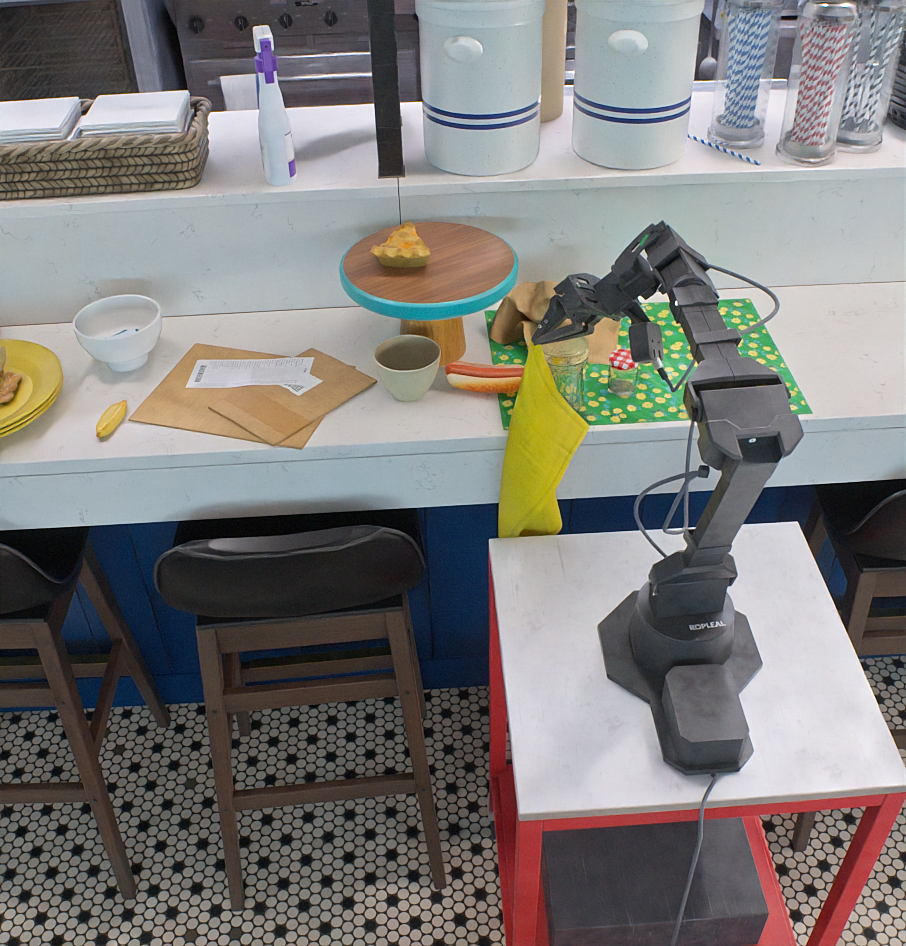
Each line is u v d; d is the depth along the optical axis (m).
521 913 1.336
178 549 1.460
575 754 1.248
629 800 1.196
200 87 3.681
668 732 1.258
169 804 2.086
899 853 1.960
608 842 1.649
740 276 1.227
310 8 3.552
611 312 1.295
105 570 2.019
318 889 1.938
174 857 1.993
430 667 2.254
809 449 1.545
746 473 1.035
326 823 2.047
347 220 1.676
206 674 1.681
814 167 1.656
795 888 1.913
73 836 2.030
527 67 1.561
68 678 1.725
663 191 1.677
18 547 1.715
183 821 2.055
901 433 1.537
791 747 1.246
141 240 1.674
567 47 3.664
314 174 1.668
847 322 1.707
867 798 1.214
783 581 1.462
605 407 1.534
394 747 2.185
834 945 1.457
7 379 1.565
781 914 1.648
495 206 1.676
